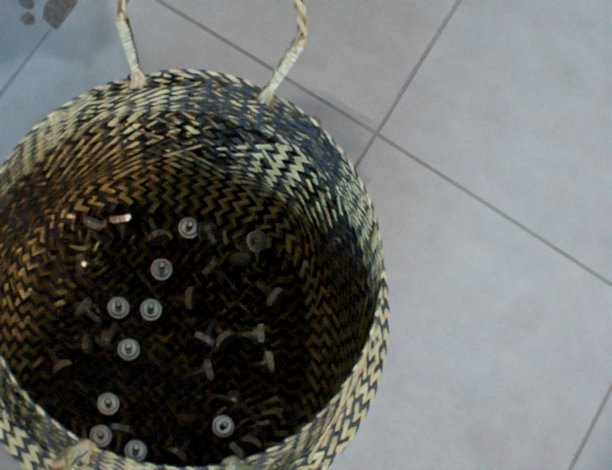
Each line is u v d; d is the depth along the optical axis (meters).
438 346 1.047
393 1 1.145
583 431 1.045
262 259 1.044
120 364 0.995
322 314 1.019
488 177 1.105
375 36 1.130
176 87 0.817
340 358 0.986
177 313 1.017
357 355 0.933
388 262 1.063
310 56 1.112
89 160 0.951
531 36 1.160
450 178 1.098
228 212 1.047
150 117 0.932
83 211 1.025
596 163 1.129
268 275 1.041
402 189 1.087
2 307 0.963
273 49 1.108
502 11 1.163
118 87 0.783
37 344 0.986
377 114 1.105
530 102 1.137
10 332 0.968
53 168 0.925
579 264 1.094
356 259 0.941
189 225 1.014
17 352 0.972
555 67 1.154
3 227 0.912
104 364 0.993
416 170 1.095
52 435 0.725
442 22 1.147
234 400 0.982
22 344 0.978
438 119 1.114
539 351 1.061
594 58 1.165
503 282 1.076
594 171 1.126
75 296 1.007
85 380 0.987
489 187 1.102
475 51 1.144
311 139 0.826
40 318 0.994
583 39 1.170
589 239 1.103
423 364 1.040
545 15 1.170
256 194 1.031
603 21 1.181
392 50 1.129
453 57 1.137
